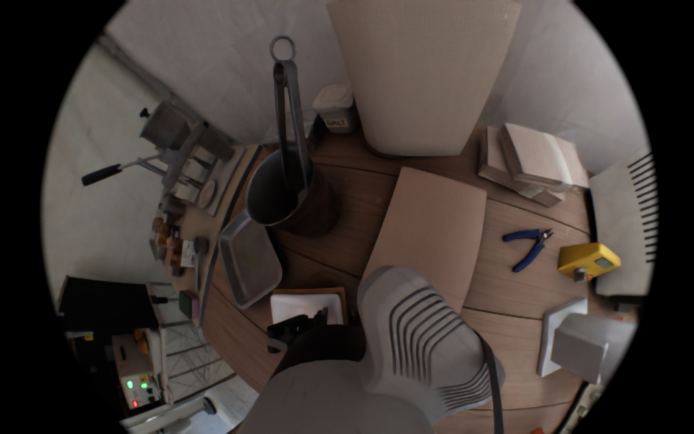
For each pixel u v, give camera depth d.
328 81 0.386
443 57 0.092
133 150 0.378
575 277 0.101
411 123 0.183
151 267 0.540
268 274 0.268
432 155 0.239
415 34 0.079
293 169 0.244
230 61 0.316
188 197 0.401
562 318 0.097
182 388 0.579
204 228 0.375
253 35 0.233
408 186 0.237
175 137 0.227
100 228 0.262
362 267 0.235
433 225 0.210
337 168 0.299
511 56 0.134
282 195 0.269
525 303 0.144
